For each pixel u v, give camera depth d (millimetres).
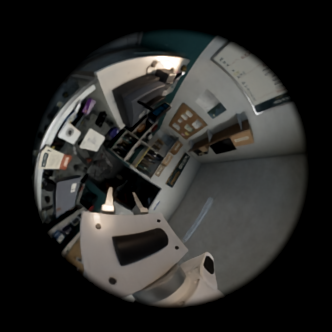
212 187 1602
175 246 69
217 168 1800
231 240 554
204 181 1967
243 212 697
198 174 2402
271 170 526
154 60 178
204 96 711
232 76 256
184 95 851
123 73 159
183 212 1864
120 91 227
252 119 513
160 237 64
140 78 261
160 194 2034
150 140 1995
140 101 311
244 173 1033
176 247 67
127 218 73
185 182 2326
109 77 124
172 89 784
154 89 326
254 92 232
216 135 1131
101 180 2301
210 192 1565
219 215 1031
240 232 535
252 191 738
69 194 216
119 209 1598
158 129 2084
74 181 261
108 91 195
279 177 357
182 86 714
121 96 243
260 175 705
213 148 1387
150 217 101
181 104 1042
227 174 1414
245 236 432
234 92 416
